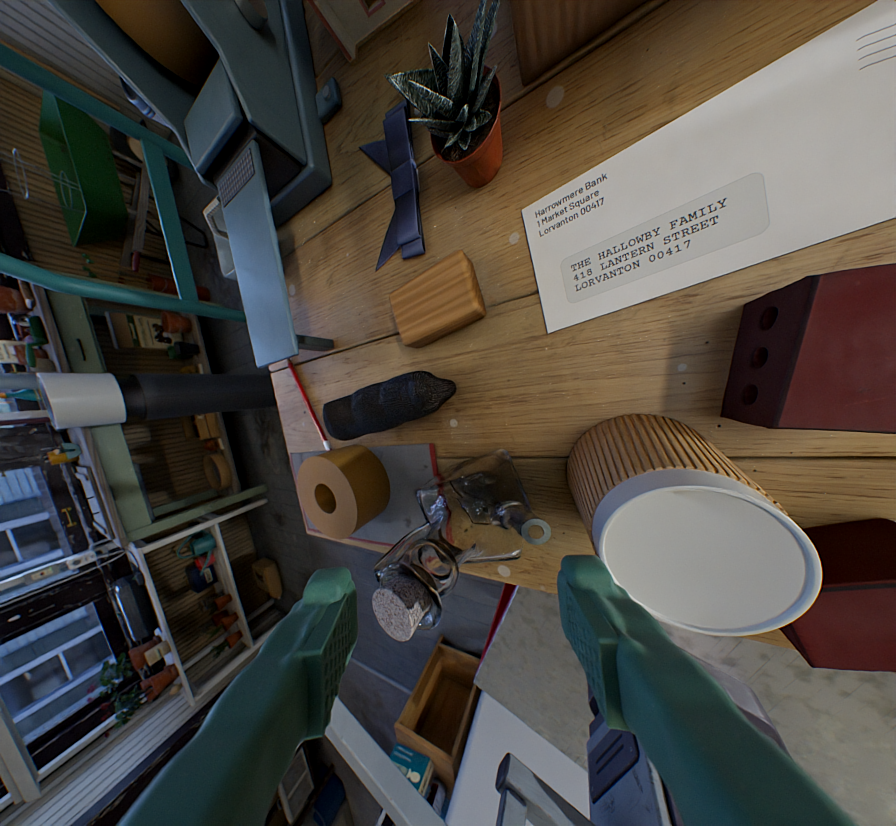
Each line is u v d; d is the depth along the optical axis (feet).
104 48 0.670
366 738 0.930
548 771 2.837
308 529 1.455
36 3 4.054
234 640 6.641
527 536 0.484
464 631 4.685
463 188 0.727
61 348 4.225
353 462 0.980
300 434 1.332
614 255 0.593
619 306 0.607
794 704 1.029
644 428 0.542
